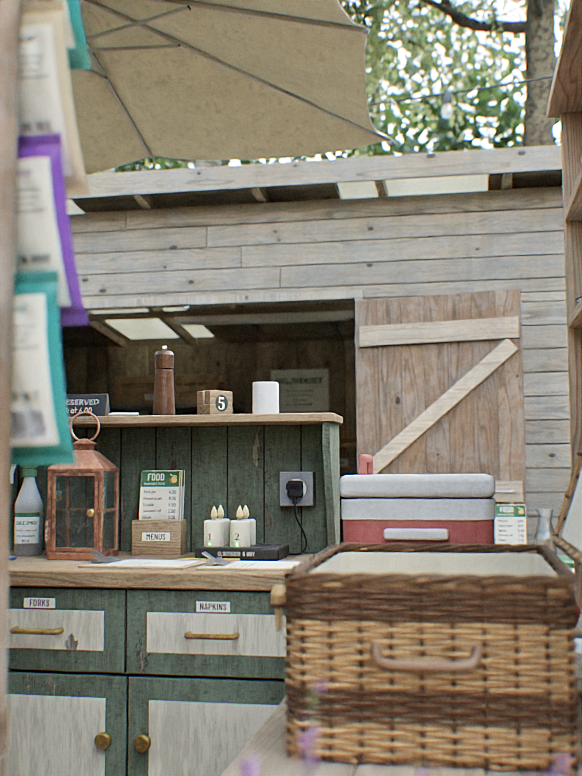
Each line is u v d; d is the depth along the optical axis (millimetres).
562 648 1039
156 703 1968
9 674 2032
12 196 878
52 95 924
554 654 1038
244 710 1935
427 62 13341
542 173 4976
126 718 1981
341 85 3197
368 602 1072
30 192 906
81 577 2006
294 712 1086
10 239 872
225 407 2398
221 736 1939
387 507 1827
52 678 2014
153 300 5254
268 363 8252
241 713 1935
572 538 1325
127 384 8051
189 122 3685
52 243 918
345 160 4912
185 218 5272
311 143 3783
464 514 1801
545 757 1024
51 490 2263
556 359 4852
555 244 4901
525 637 1043
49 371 893
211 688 1952
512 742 1036
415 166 4844
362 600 1074
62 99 929
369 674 1069
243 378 8281
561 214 4907
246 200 5396
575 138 2262
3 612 844
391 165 4867
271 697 1928
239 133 3722
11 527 2554
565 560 3590
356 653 1076
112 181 5135
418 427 4812
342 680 1072
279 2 2719
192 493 2472
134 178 5113
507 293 4714
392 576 1071
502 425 4673
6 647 848
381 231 5069
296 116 3674
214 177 5032
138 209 5552
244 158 3883
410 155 4853
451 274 4983
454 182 5165
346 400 8103
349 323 7951
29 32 914
